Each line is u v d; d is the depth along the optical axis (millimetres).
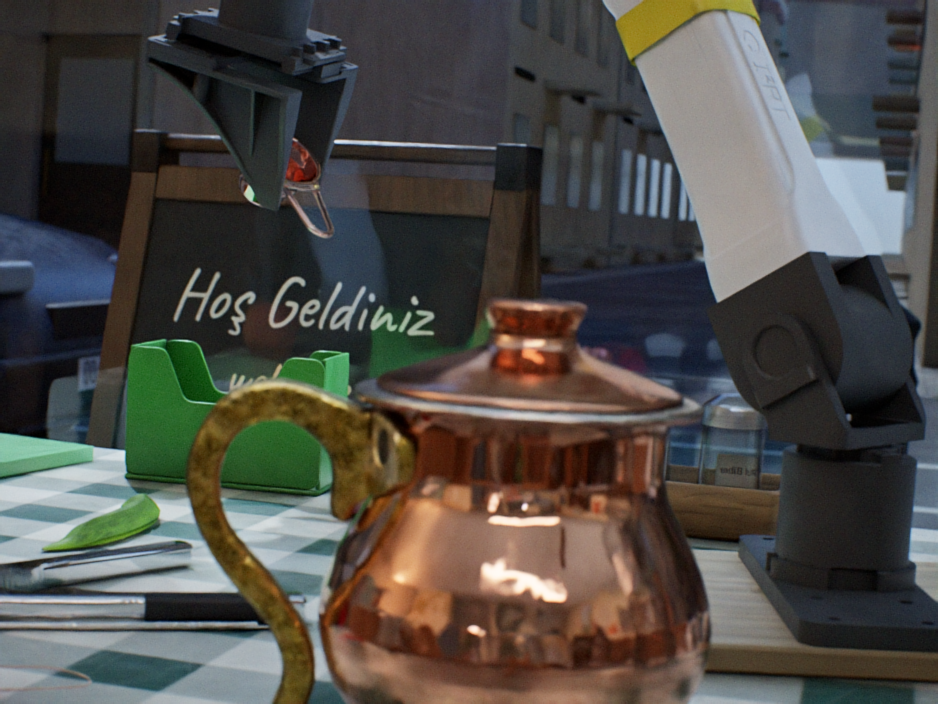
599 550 515
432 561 515
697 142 817
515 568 508
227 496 1048
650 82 836
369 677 522
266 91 1025
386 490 539
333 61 1071
